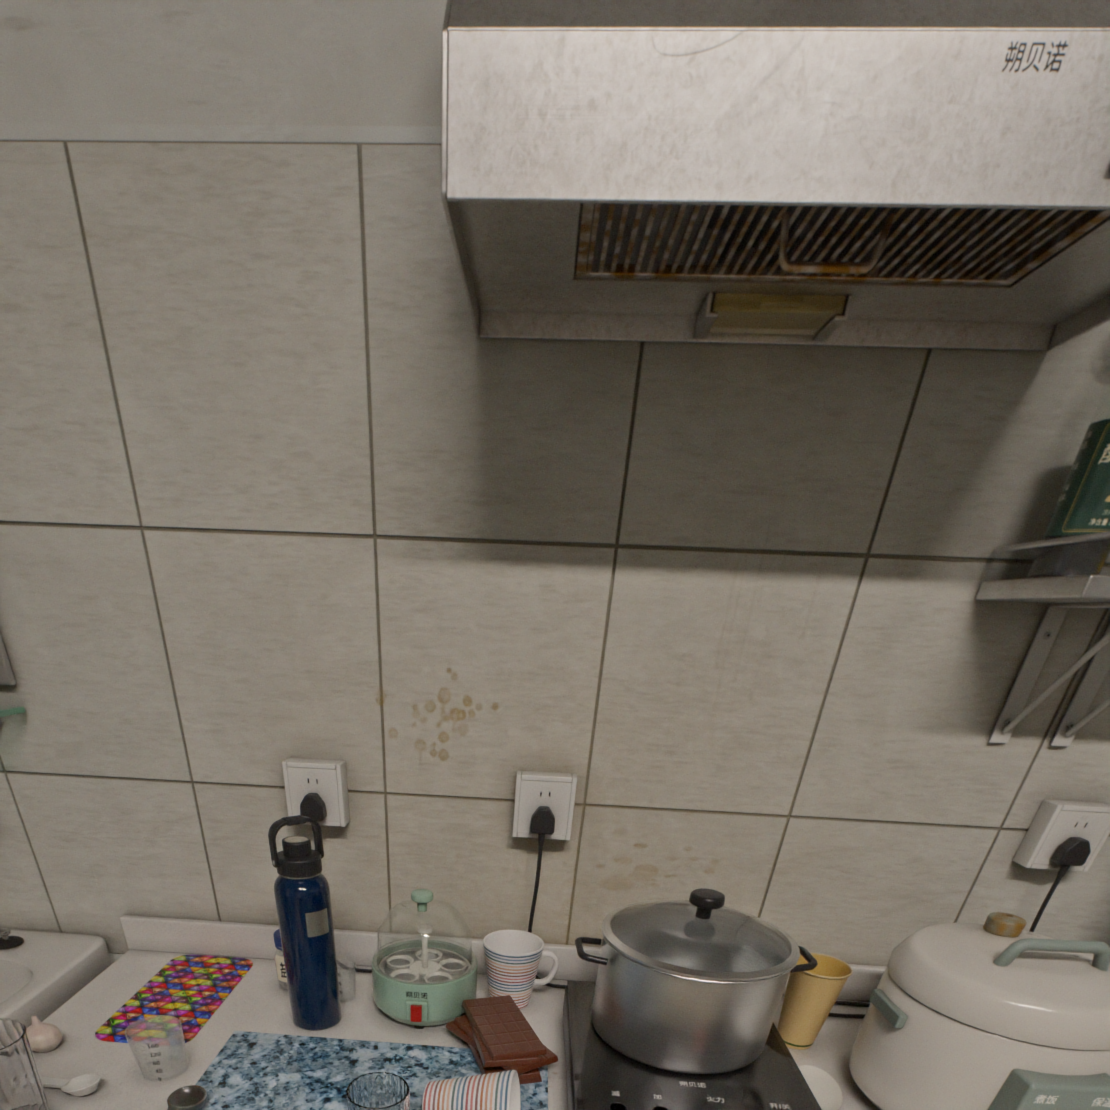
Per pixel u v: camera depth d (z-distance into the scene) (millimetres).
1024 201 452
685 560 811
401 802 1004
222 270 703
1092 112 430
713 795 962
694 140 449
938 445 735
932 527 775
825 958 953
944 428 727
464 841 1030
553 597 843
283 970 1042
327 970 927
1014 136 438
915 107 434
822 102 436
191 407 767
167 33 621
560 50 433
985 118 434
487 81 442
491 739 944
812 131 443
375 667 904
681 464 761
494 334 710
